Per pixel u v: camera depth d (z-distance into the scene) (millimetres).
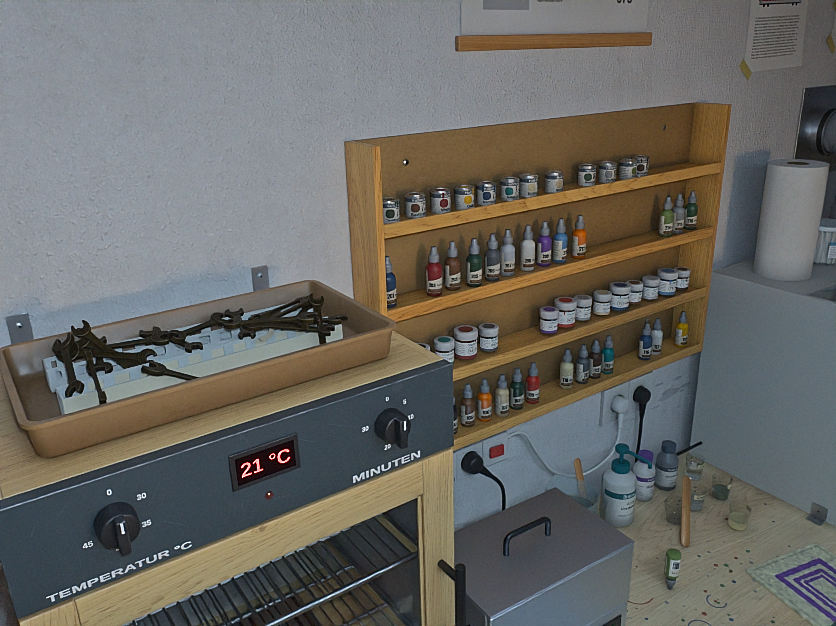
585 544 1066
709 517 1476
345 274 1082
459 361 1201
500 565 1029
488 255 1171
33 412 688
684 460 1675
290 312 821
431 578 847
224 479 652
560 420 1469
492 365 1199
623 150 1346
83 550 595
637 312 1385
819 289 1424
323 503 725
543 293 1328
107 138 845
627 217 1405
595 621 1074
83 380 690
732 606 1246
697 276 1508
